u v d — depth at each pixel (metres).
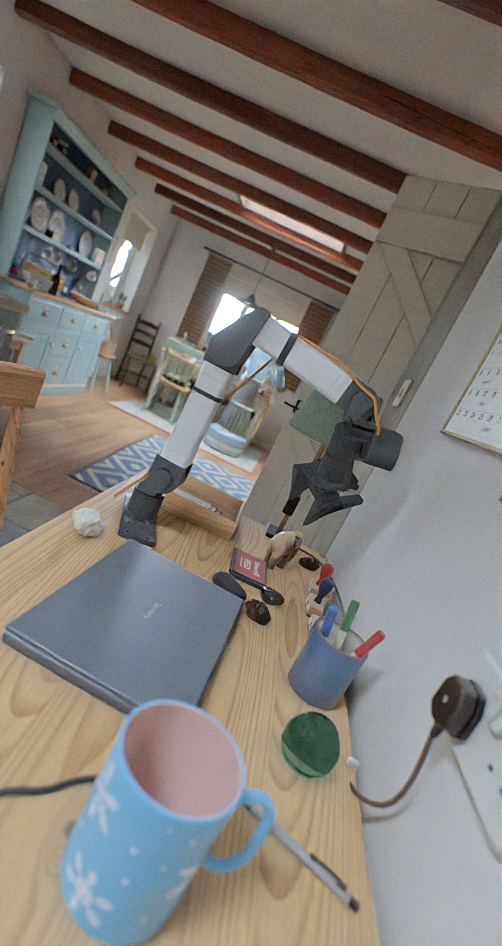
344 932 0.384
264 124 2.789
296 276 6.453
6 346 2.077
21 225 3.420
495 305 0.962
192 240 6.551
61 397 4.545
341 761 0.565
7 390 0.879
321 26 1.959
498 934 0.316
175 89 2.832
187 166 4.150
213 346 0.811
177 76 2.804
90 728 0.453
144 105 3.462
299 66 2.135
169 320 6.820
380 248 1.912
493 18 1.462
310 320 6.439
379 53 1.950
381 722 0.596
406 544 0.809
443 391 1.028
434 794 0.437
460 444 0.790
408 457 1.048
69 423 3.893
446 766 0.440
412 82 2.019
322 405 1.071
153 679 0.519
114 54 2.829
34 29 3.056
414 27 1.753
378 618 0.771
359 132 2.557
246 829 0.428
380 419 1.561
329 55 2.096
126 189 4.468
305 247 4.815
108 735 0.455
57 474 2.845
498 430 0.660
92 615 0.573
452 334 1.185
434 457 0.884
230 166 3.905
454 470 0.762
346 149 2.754
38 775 0.390
